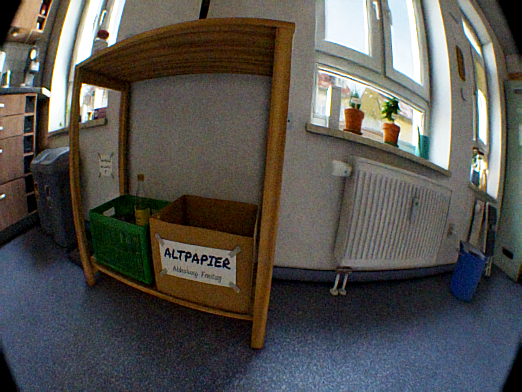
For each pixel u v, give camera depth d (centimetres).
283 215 87.3
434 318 57.0
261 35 42.0
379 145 75.7
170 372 41.2
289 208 86.5
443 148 80.8
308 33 70.0
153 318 57.2
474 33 58.0
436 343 43.8
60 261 57.7
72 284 51.2
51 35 59.3
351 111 81.0
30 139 54.7
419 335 51.6
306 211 86.5
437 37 66.0
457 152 74.1
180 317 61.7
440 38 63.1
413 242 74.4
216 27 38.6
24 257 39.0
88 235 85.3
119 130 76.6
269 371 48.2
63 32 63.6
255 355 53.2
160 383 36.8
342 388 41.1
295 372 48.0
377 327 62.0
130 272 59.0
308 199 85.4
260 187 85.1
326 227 87.7
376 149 79.0
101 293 56.5
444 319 53.6
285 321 68.2
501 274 58.3
